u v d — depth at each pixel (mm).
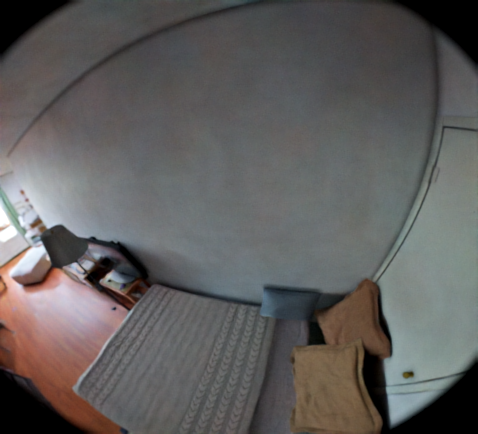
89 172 1041
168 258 1372
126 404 547
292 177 720
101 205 1223
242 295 1430
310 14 301
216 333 1136
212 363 900
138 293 1752
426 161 486
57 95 689
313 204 765
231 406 597
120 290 1511
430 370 235
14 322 1225
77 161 1013
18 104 521
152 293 1554
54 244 896
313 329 1082
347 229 788
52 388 624
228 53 470
